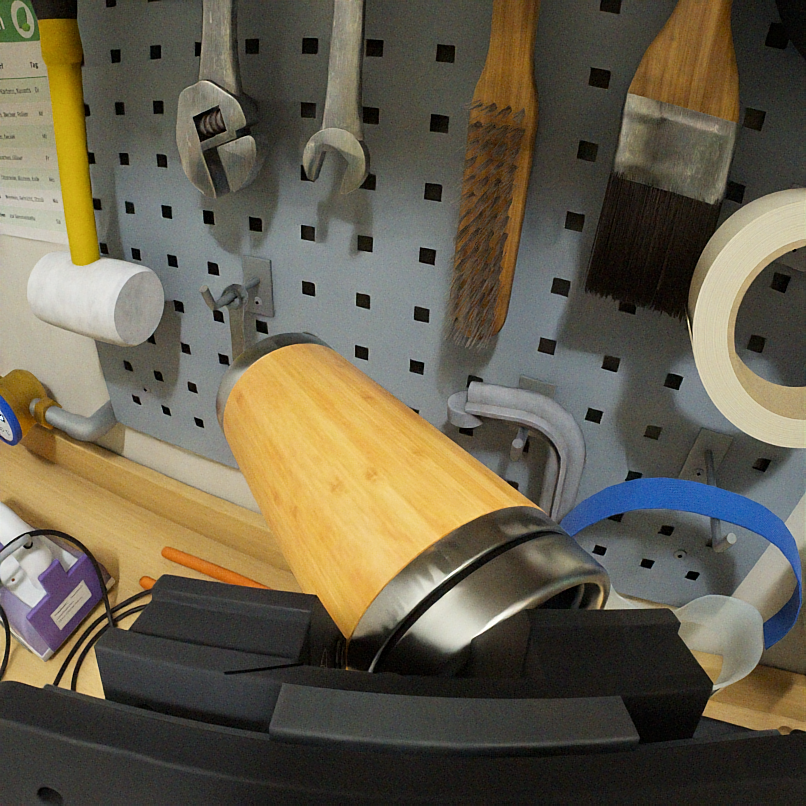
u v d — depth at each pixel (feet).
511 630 0.298
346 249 1.092
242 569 1.863
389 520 0.532
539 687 0.203
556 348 1.050
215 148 0.951
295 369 0.759
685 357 0.958
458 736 0.175
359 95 0.790
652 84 0.626
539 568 0.471
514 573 0.466
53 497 2.015
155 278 1.178
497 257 0.837
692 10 0.555
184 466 1.848
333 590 0.537
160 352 1.469
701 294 0.671
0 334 1.898
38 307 1.156
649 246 0.751
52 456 2.133
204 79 0.850
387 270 1.087
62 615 1.468
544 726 0.180
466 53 0.800
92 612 1.643
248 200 1.104
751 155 0.721
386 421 0.653
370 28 0.822
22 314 1.756
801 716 1.405
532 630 0.259
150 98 1.033
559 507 1.082
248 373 0.791
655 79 0.621
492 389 1.014
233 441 0.779
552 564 0.477
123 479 1.963
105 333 1.112
